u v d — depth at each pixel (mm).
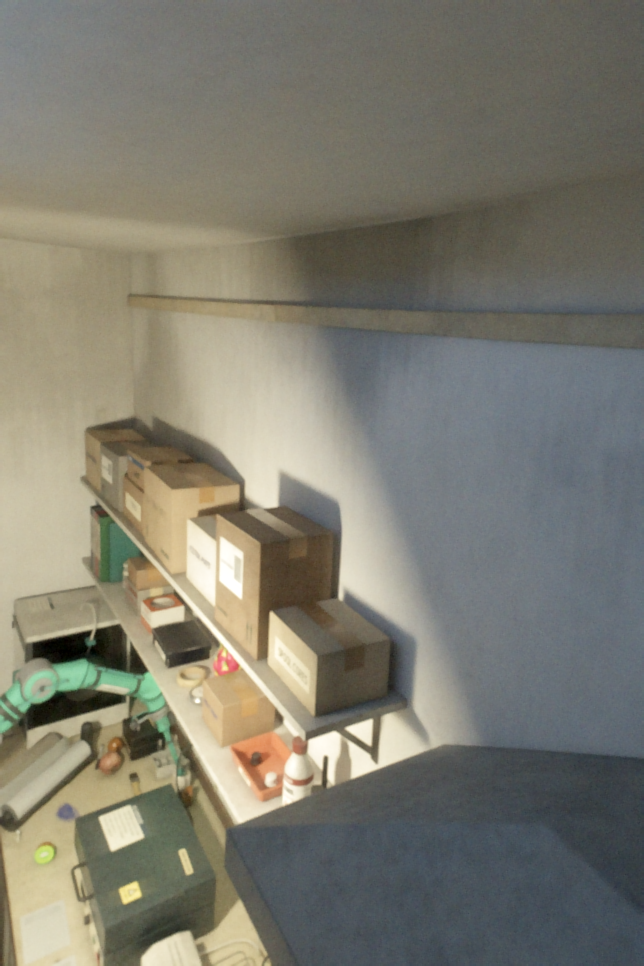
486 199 1102
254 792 1662
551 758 1038
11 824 2317
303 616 1469
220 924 2024
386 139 764
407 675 1409
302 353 1708
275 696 1395
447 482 1257
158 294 2678
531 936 728
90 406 3010
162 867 1990
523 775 976
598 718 1014
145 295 2826
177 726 2794
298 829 987
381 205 1199
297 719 1323
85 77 643
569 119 676
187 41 533
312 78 588
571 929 709
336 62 550
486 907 769
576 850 743
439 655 1314
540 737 1111
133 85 650
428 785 1032
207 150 877
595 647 1007
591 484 991
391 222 1358
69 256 2857
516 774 989
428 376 1286
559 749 1080
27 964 1914
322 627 1422
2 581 2975
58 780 2448
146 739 2678
